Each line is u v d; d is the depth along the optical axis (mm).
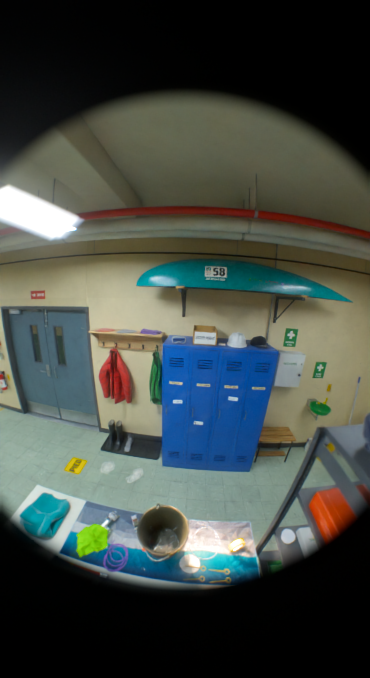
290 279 1639
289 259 2048
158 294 2292
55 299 2425
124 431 2861
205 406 2068
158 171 1199
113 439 2700
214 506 1806
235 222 1383
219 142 869
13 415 2934
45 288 2399
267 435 2422
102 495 1839
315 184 1114
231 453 2210
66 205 1658
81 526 983
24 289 2431
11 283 2427
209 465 2290
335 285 2057
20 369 2900
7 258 2335
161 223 1436
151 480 2125
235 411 2052
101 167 931
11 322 2691
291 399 2478
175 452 2496
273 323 2252
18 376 2932
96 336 2388
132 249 2184
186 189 1461
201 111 652
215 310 2279
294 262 2006
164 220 1426
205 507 1795
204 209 1219
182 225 1435
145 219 1437
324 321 2179
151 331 2230
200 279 1649
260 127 709
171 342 2022
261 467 2338
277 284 1623
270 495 1901
